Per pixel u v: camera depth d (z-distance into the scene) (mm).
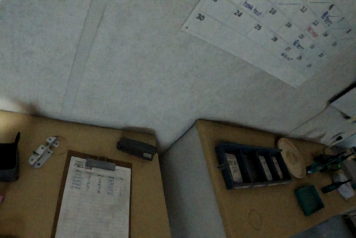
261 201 747
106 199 611
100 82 590
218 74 656
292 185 934
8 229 433
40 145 597
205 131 816
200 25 495
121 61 544
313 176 1121
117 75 581
